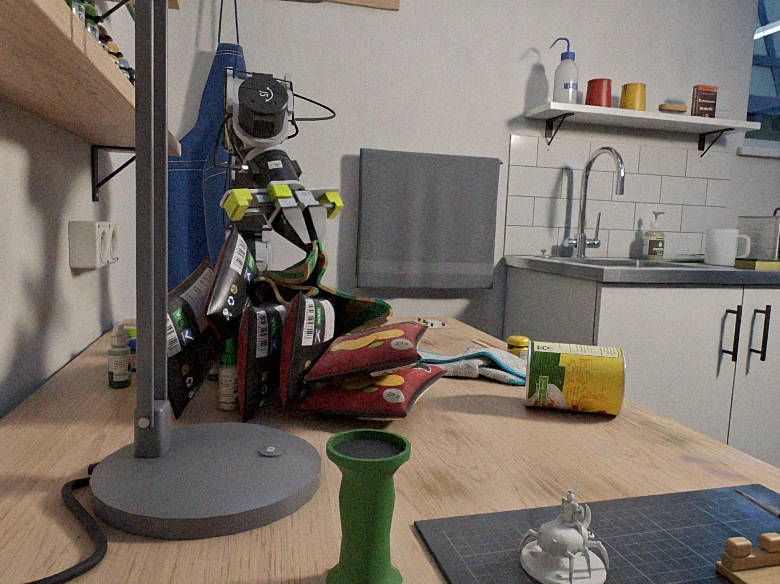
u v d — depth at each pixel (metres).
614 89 1.961
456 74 1.816
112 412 0.591
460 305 1.913
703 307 1.504
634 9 1.944
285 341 0.575
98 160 0.980
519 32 1.852
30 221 0.668
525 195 1.919
